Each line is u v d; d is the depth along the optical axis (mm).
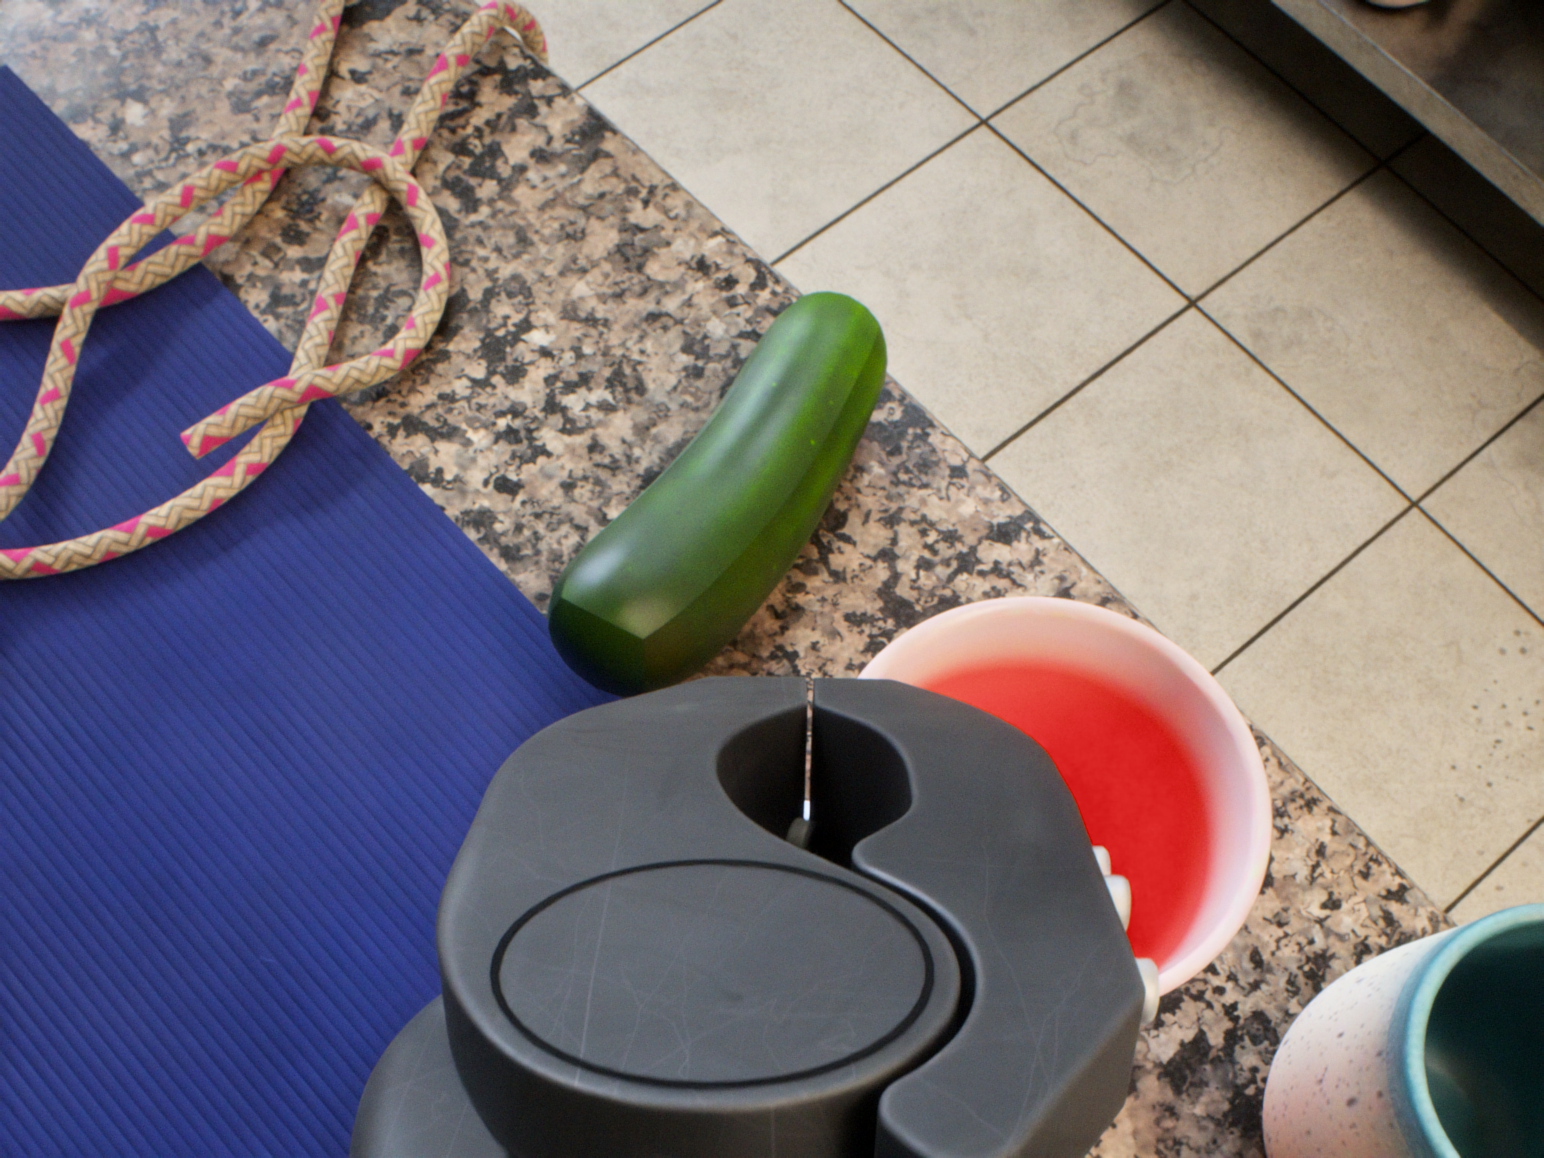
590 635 387
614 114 1477
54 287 453
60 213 468
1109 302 1436
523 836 147
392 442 454
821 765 192
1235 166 1479
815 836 196
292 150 460
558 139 482
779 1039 117
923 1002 121
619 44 1499
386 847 421
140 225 449
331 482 447
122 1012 409
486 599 439
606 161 480
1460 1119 404
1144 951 350
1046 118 1487
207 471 447
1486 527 1389
